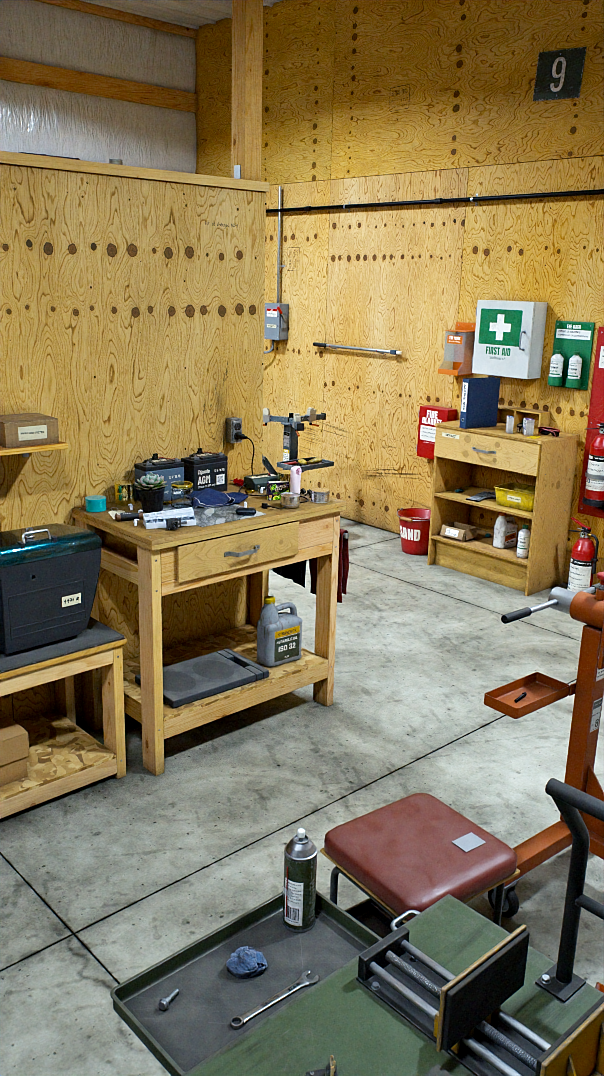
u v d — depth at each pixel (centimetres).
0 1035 212.1
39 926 247.8
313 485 700.0
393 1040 146.5
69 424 328.1
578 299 507.1
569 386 509.9
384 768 332.8
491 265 546.2
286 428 607.6
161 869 272.9
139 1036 150.9
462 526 569.7
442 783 323.8
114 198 320.5
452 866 212.5
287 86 649.4
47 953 238.0
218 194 349.6
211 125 719.6
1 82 625.1
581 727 260.9
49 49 641.7
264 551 333.3
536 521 510.0
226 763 333.4
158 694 316.1
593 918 256.5
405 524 589.6
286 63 646.4
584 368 510.3
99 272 322.9
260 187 360.9
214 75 706.9
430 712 377.1
